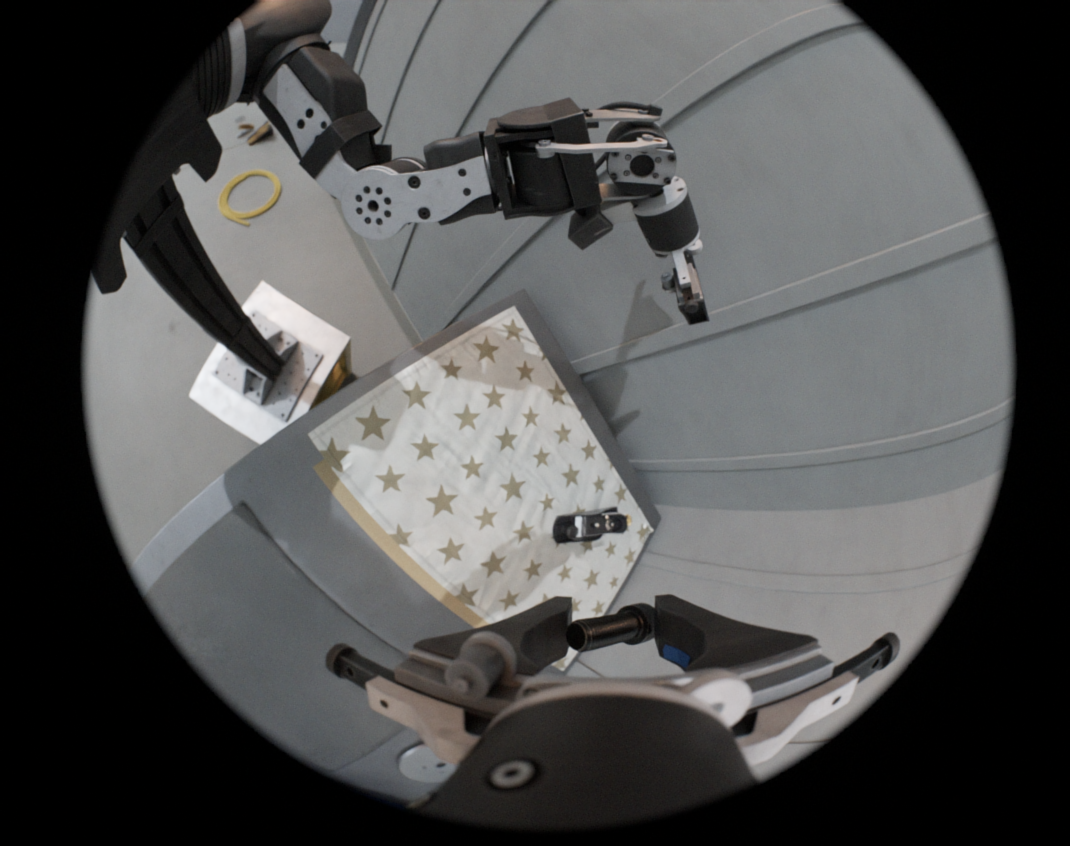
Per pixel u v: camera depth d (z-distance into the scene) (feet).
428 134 1.697
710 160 0.900
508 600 1.181
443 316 2.891
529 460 1.475
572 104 0.508
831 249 0.763
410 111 1.655
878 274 0.647
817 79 0.431
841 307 0.830
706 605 1.259
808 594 0.896
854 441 0.985
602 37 0.782
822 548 1.055
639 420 1.943
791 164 0.706
